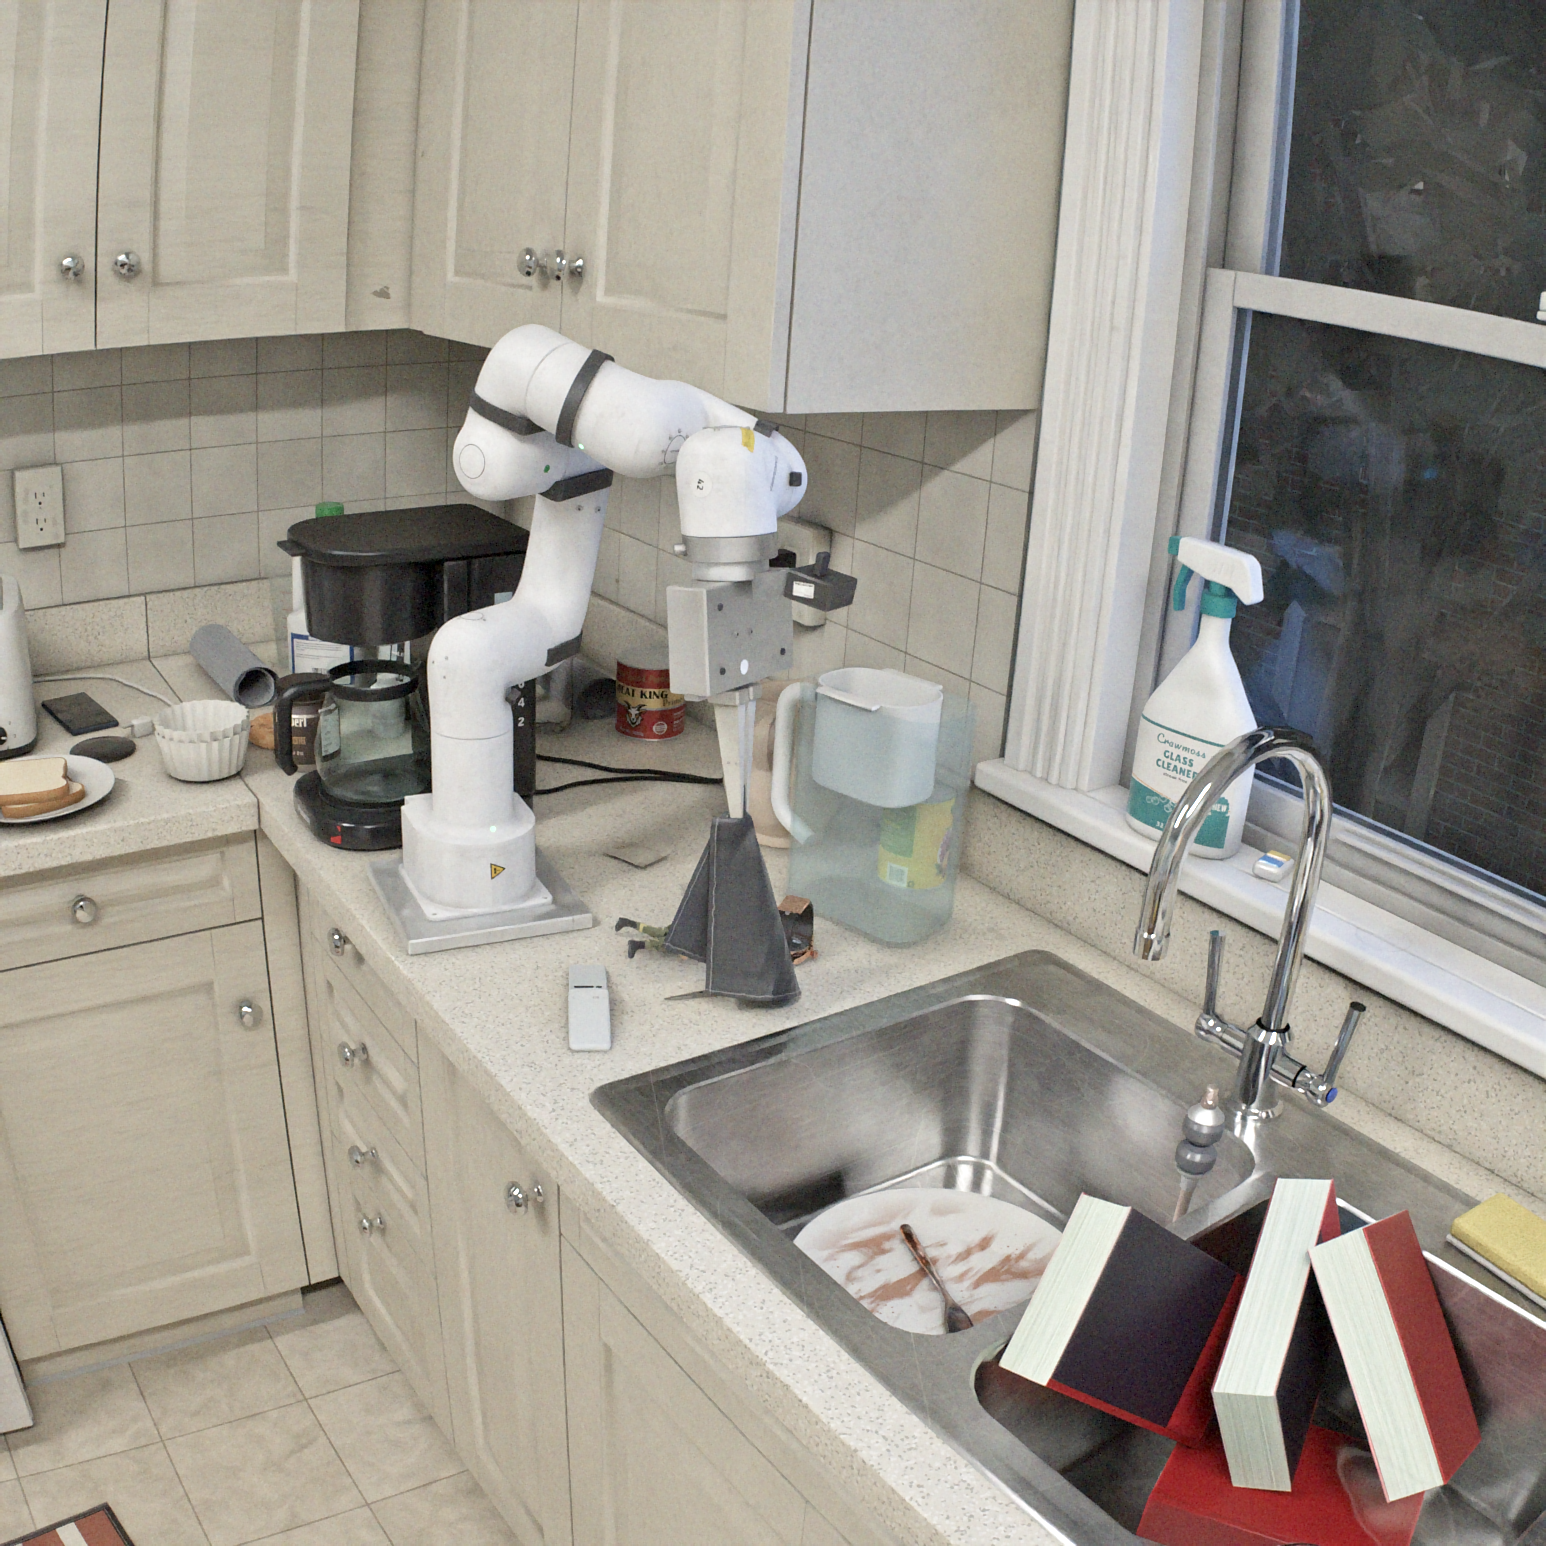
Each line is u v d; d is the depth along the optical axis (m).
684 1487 1.186
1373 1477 0.961
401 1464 1.841
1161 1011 1.368
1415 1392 0.887
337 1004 1.765
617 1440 1.303
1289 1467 0.928
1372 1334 0.916
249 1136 1.885
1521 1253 0.982
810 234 1.224
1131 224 1.294
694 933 1.289
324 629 1.518
